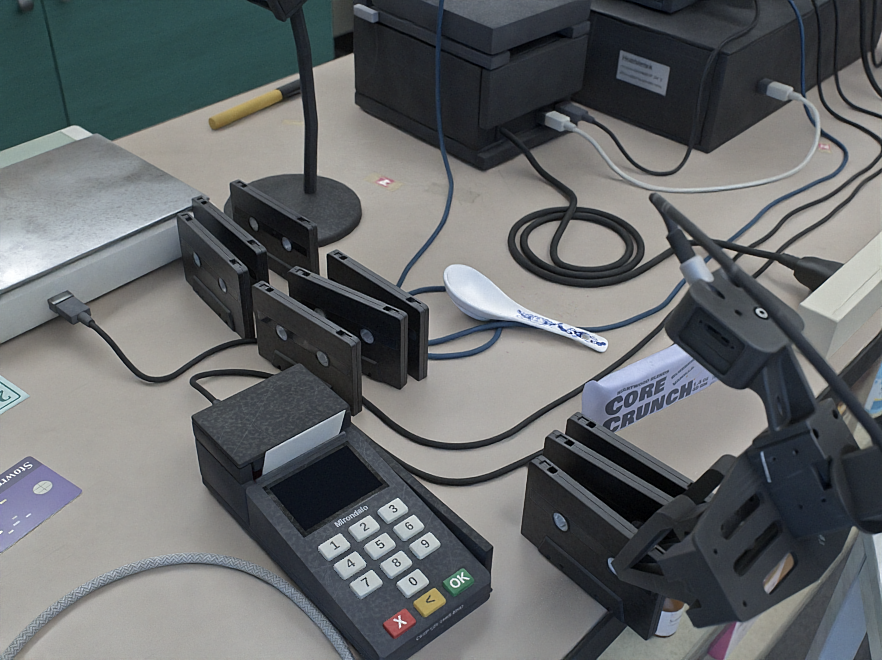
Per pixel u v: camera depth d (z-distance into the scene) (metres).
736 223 0.913
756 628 1.234
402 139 1.024
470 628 0.558
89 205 0.812
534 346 0.761
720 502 0.430
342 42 3.427
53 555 0.590
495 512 0.627
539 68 0.955
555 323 0.769
